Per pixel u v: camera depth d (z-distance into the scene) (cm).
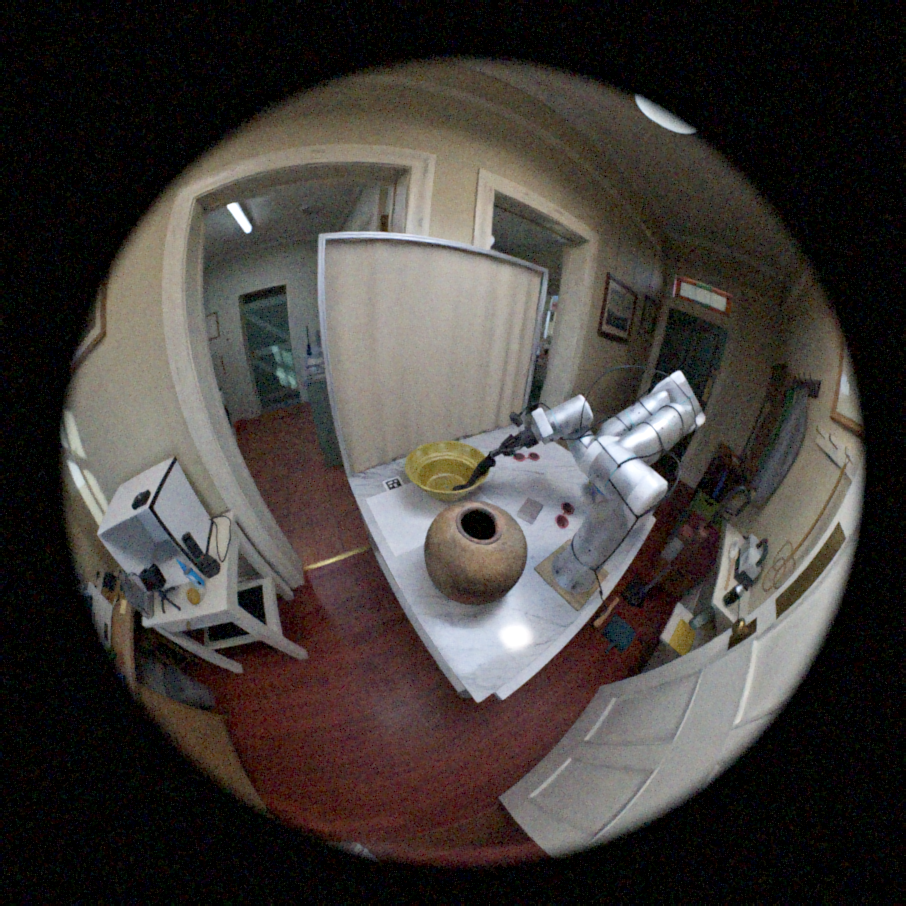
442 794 36.1
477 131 36.9
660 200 84.1
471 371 112.6
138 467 36.5
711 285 127.9
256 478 196.8
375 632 109.1
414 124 27.4
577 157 54.7
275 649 84.4
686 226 99.1
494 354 115.2
